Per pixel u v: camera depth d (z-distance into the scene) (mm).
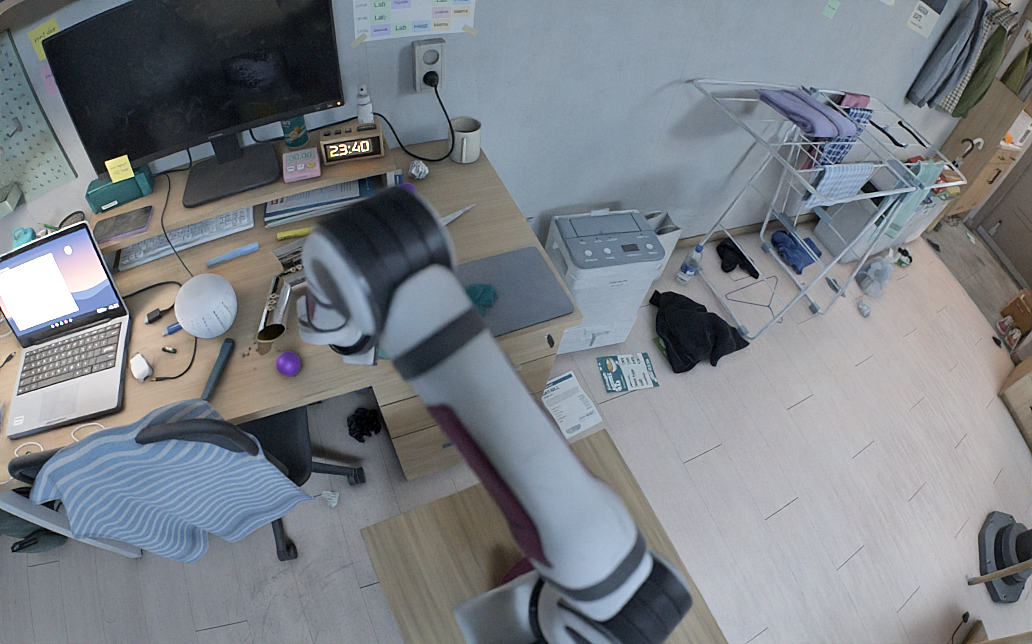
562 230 1324
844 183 1104
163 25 539
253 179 828
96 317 705
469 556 586
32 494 422
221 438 564
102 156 636
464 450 264
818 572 1297
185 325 690
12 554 948
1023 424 1667
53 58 453
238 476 659
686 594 291
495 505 630
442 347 237
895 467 1545
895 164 2013
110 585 1014
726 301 1929
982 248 2765
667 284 1940
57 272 620
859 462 1547
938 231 2712
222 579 1116
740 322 1872
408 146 1113
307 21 668
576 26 1005
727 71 1281
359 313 234
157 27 535
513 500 256
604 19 1009
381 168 896
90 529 521
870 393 1743
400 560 572
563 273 1360
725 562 1311
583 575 253
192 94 659
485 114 1142
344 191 949
